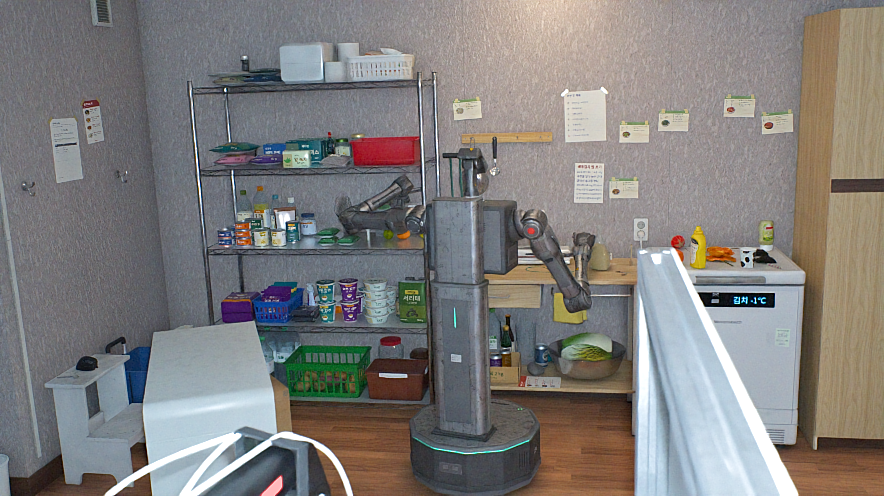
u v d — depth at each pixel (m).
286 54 4.118
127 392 4.046
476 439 3.500
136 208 4.566
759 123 4.156
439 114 4.414
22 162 3.629
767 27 4.059
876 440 3.846
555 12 4.209
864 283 3.664
